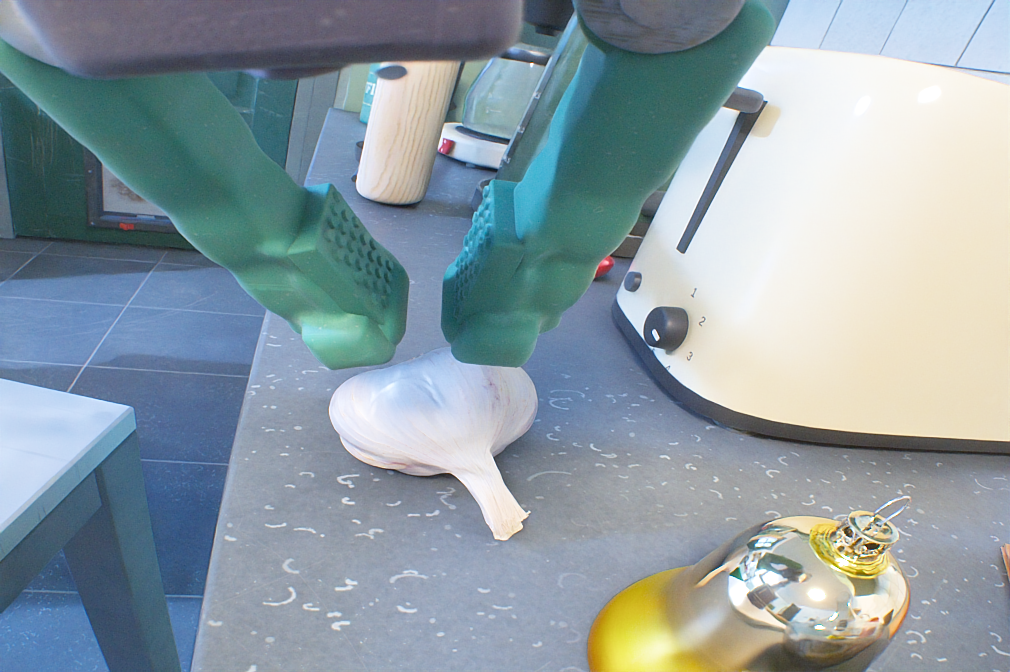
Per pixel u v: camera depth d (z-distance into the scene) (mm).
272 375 255
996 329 245
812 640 120
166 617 366
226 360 1739
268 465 206
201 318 1923
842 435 274
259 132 2112
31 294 1849
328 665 144
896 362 250
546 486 225
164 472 1299
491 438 191
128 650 348
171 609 1003
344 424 191
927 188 206
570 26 446
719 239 268
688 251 292
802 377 255
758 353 255
